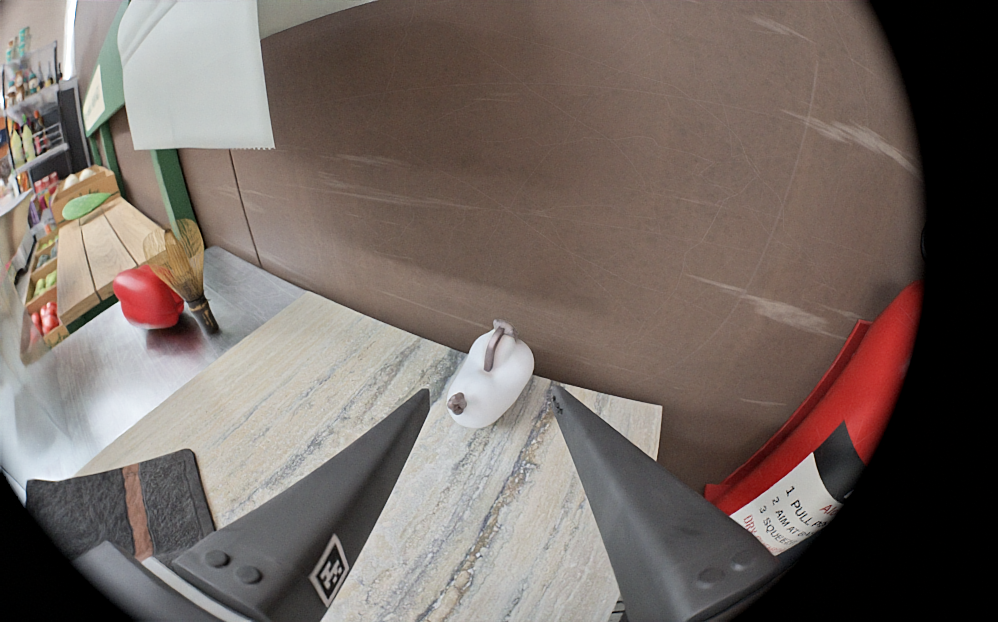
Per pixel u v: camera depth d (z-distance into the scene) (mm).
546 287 215
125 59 165
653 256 169
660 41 121
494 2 153
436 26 175
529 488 157
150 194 662
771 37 83
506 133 185
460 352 269
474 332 267
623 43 131
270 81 263
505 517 142
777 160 107
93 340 252
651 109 139
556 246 199
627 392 215
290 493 54
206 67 100
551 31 147
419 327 299
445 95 193
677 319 173
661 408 189
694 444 197
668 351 184
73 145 1583
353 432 201
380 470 72
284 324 304
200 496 133
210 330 288
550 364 241
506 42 161
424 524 141
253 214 371
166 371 237
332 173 270
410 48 189
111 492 104
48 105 1163
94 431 150
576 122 162
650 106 138
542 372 249
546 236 200
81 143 1654
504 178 198
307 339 286
